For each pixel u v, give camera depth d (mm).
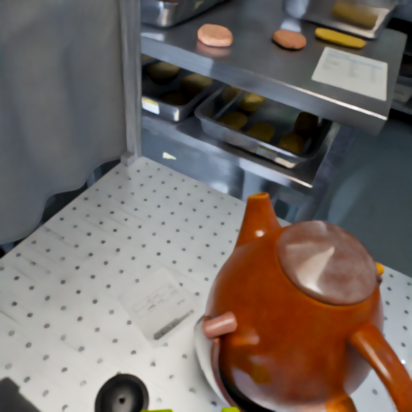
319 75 691
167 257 463
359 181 1899
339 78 693
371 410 358
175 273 447
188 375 361
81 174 526
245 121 934
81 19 411
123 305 407
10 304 392
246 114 985
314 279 214
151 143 1096
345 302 209
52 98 416
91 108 497
